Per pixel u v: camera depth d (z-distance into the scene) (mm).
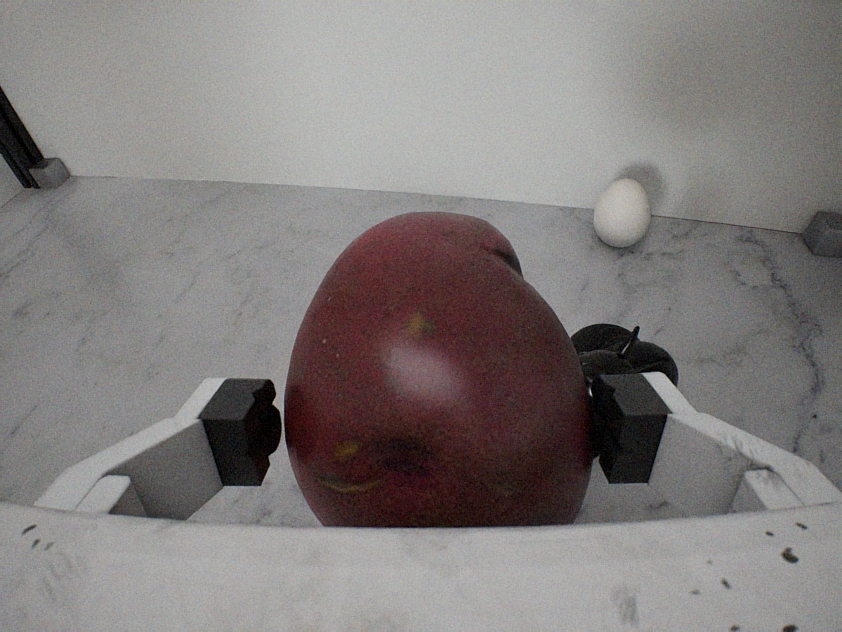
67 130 444
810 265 329
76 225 423
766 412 248
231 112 392
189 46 350
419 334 79
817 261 332
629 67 296
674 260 340
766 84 280
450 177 397
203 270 362
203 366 295
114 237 403
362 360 81
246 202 426
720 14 257
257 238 386
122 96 399
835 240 322
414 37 314
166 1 324
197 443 81
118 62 372
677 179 349
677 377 239
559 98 324
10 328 329
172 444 76
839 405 246
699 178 344
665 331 294
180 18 333
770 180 329
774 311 300
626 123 326
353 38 323
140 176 475
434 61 324
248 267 361
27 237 416
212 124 405
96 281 361
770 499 57
